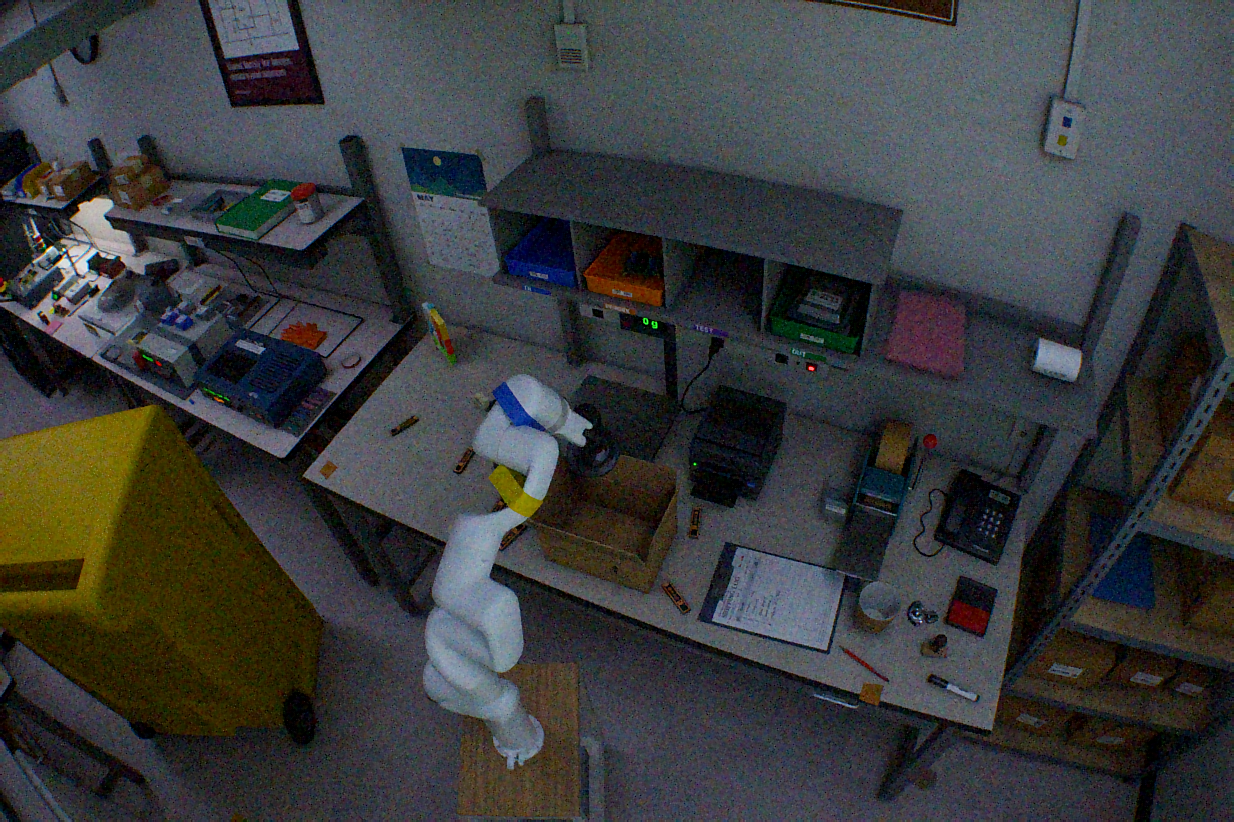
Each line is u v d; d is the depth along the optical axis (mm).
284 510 3119
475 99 1782
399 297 2465
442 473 2022
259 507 3140
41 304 3084
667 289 1568
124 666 1824
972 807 1967
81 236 3604
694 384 2189
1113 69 1024
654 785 2185
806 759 2192
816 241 1395
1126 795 1843
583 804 1933
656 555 1685
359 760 2286
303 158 2238
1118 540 1223
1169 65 948
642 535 1819
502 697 1390
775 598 1661
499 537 1147
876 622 1487
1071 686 1724
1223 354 867
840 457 1942
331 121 2057
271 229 2091
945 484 1841
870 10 1203
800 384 1995
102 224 3394
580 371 2264
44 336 3349
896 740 2190
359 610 2734
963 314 1533
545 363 2303
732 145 1573
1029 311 1466
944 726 1534
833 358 1466
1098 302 1328
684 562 1761
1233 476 1055
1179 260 1181
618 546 1802
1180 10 861
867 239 1391
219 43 1989
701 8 1359
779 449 1982
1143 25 928
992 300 1500
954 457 1908
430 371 2326
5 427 3774
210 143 2405
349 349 2449
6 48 747
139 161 2391
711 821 2078
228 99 2181
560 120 1724
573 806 1495
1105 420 1548
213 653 1855
